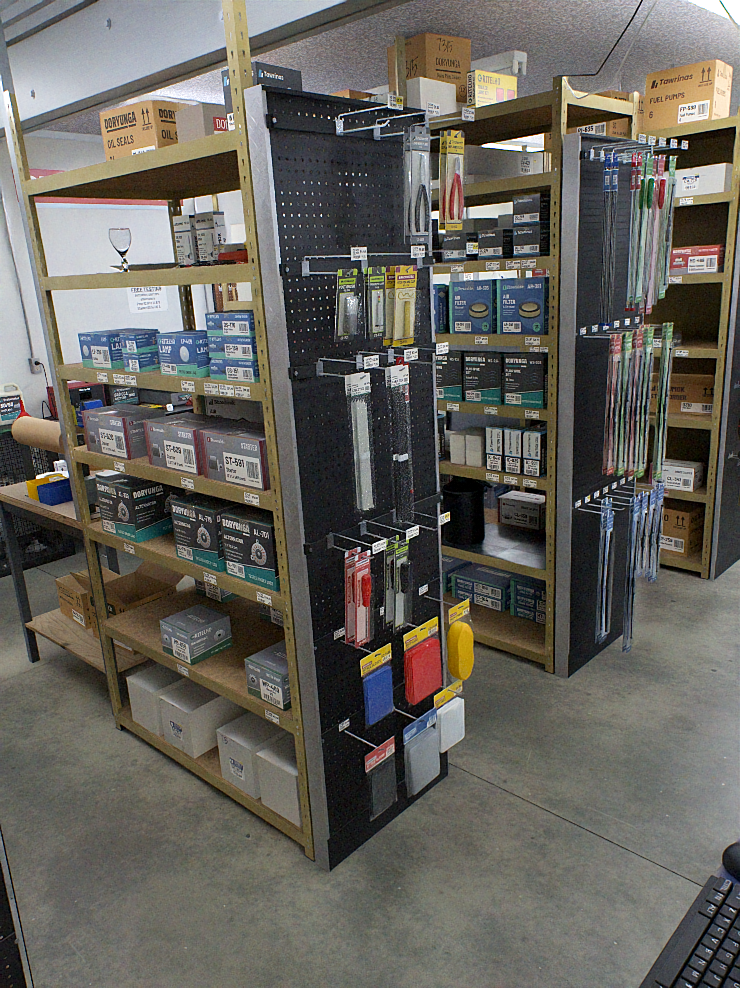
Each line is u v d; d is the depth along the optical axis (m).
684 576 4.471
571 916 2.238
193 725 2.893
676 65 4.536
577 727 3.110
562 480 3.224
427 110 1.922
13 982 1.713
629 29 3.726
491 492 5.309
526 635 3.711
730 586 4.308
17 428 3.347
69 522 3.174
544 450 3.313
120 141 2.707
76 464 2.950
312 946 2.190
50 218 5.404
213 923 2.287
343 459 2.204
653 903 2.268
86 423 2.846
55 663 3.897
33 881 2.495
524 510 3.935
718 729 3.051
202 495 2.612
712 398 4.302
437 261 3.499
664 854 2.445
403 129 2.143
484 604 4.039
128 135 2.673
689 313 4.708
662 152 4.593
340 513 2.230
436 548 2.597
